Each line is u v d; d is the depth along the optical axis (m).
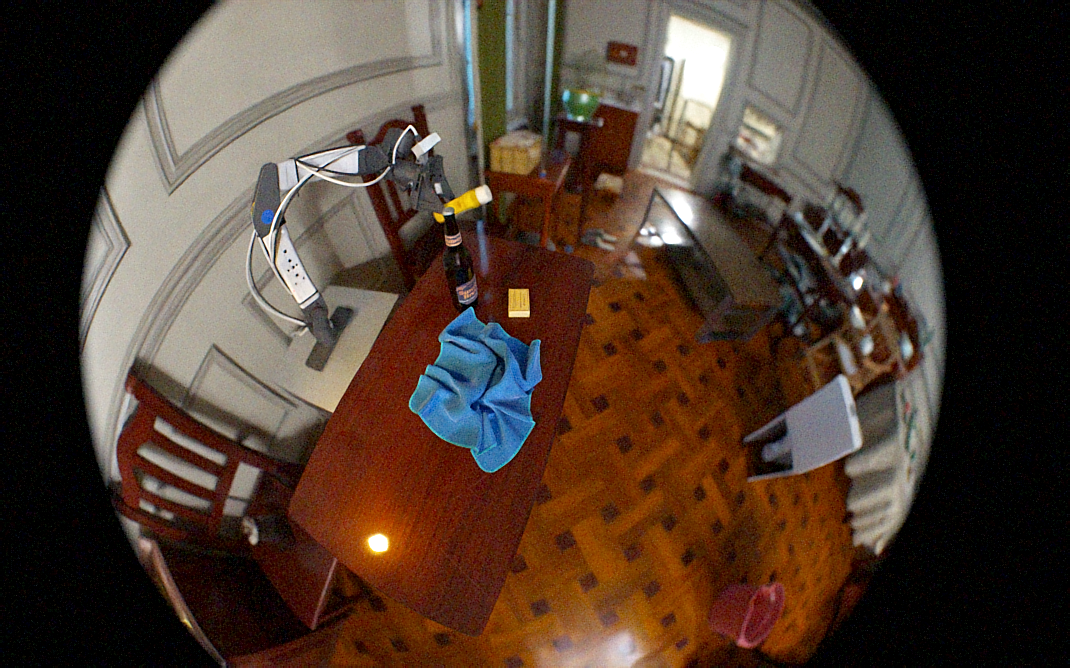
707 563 0.686
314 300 0.484
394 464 0.385
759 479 0.872
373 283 1.097
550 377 0.484
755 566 0.582
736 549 0.684
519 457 0.401
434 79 0.897
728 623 0.359
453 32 0.777
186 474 0.252
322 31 0.297
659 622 0.556
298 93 0.385
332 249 0.809
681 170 3.349
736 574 0.597
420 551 0.304
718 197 2.560
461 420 0.431
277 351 0.663
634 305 1.560
